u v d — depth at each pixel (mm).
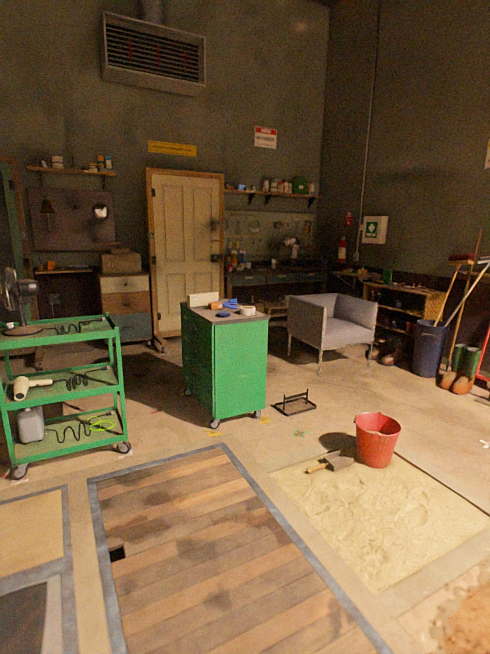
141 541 1735
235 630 1353
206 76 4527
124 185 4415
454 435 2686
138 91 4228
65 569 1582
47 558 1633
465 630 1357
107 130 4185
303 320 3894
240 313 2651
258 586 1525
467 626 1372
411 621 1391
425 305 3869
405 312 4107
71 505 1950
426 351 3661
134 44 3755
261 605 1446
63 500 1985
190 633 1340
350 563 1661
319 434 2677
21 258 3687
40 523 1826
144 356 4225
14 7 3543
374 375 3783
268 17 4687
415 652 1285
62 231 4217
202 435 2639
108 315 2518
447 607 1444
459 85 3619
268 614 1412
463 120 3627
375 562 1667
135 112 4269
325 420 2875
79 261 4399
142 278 4287
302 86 5143
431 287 4158
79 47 3866
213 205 4477
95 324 2362
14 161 3459
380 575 1603
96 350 4399
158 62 3898
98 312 4644
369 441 2275
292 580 1554
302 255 5622
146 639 1316
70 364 3941
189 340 2925
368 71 4594
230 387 2632
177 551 1685
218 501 2002
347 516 1940
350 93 4902
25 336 2083
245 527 1830
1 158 3408
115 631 1340
